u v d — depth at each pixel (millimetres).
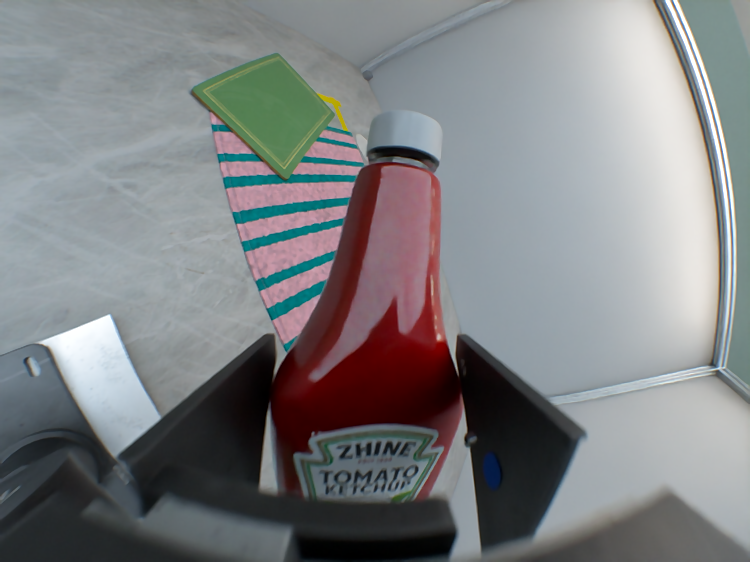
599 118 485
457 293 890
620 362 622
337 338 80
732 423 279
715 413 326
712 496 208
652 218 478
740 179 311
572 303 689
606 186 539
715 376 399
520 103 597
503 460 53
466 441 74
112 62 151
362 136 630
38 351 85
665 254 476
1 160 80
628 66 381
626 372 612
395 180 81
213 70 277
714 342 412
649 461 356
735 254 331
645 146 433
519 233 729
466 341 94
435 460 90
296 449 77
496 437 60
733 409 299
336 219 460
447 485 586
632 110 421
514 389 56
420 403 84
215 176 275
